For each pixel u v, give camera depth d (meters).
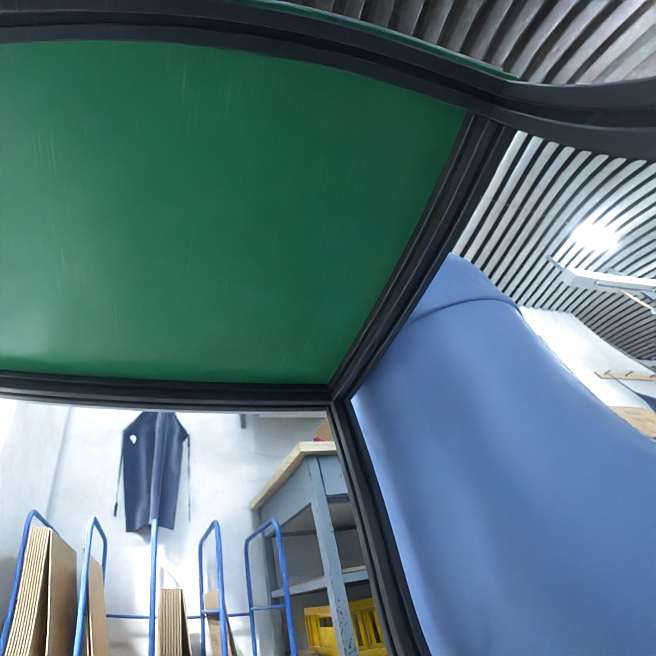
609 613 0.264
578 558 0.283
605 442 0.339
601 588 0.270
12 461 1.071
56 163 0.338
